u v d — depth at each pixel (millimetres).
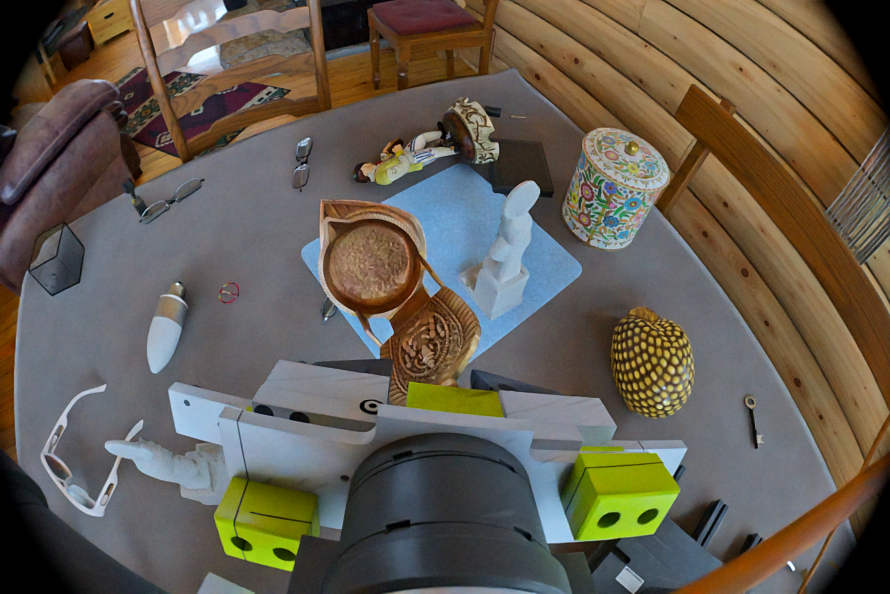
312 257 550
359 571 72
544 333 514
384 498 94
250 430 113
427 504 88
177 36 2635
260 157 653
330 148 669
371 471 108
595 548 381
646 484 106
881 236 583
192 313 498
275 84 2087
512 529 85
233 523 101
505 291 470
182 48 729
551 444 130
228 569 343
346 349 489
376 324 505
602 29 1276
